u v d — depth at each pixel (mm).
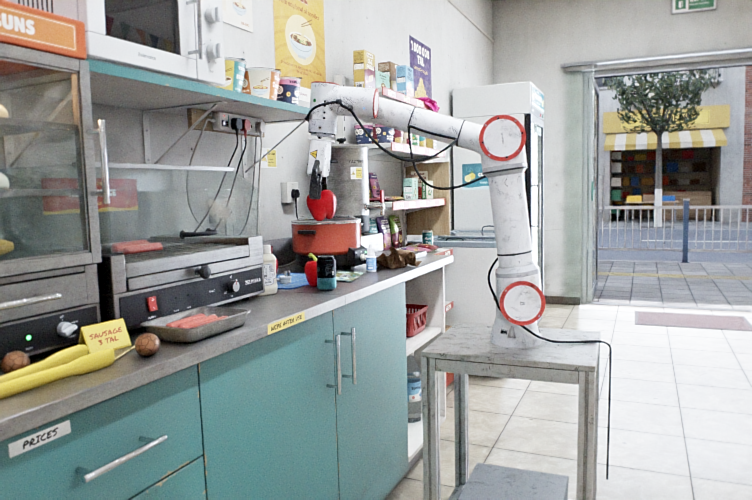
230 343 1205
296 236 2181
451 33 4508
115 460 915
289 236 2497
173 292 1325
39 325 1043
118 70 1241
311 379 1544
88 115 1112
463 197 4494
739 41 4856
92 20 1188
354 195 2505
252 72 1792
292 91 1951
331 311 1637
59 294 1031
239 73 1681
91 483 920
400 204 2812
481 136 1458
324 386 1608
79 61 1090
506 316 1496
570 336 1732
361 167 2518
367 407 1865
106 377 947
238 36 2154
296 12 2505
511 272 1490
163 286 1299
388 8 3401
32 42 1006
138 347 1046
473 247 3453
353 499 1785
